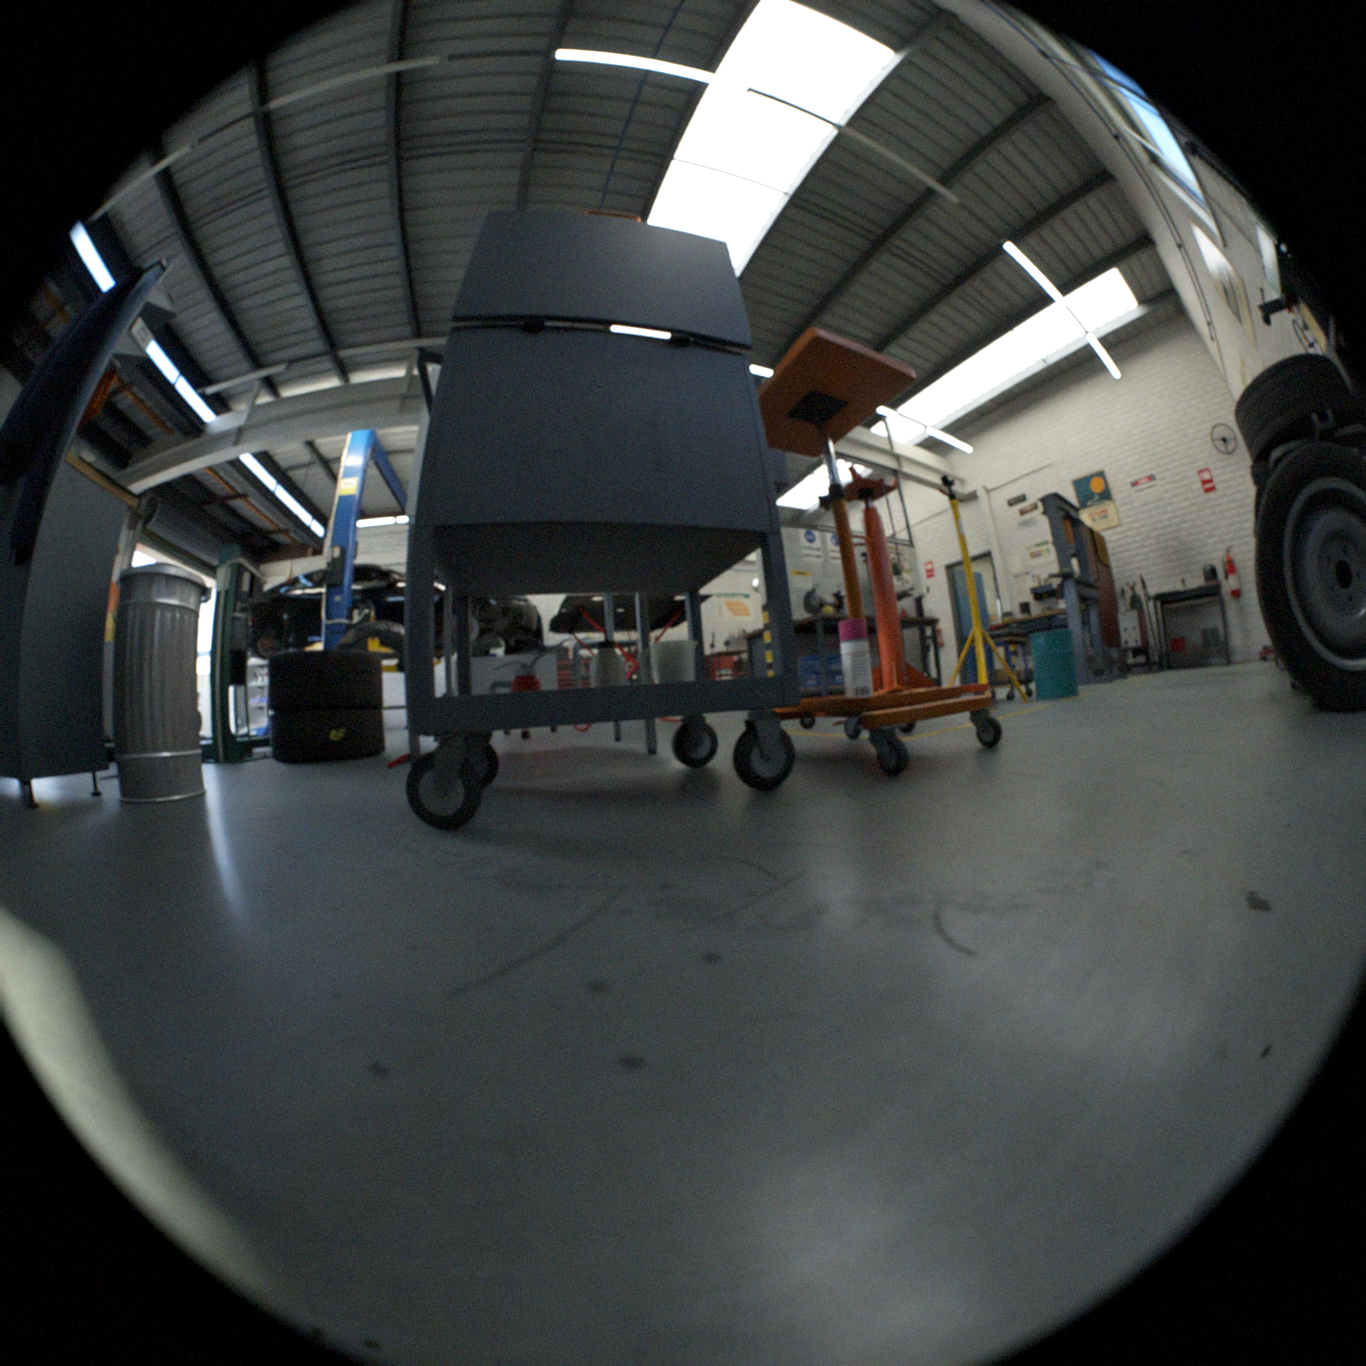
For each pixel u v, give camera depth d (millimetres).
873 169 1575
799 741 1491
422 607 571
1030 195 1170
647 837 553
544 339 648
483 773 942
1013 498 5014
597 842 541
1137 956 120
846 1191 70
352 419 3140
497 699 605
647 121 1310
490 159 1417
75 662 345
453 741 597
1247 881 94
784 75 779
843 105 971
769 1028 179
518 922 316
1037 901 228
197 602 696
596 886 396
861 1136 96
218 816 519
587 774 1126
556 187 1882
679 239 726
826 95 906
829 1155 90
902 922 262
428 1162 78
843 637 942
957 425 5518
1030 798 458
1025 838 344
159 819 408
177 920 172
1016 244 1778
